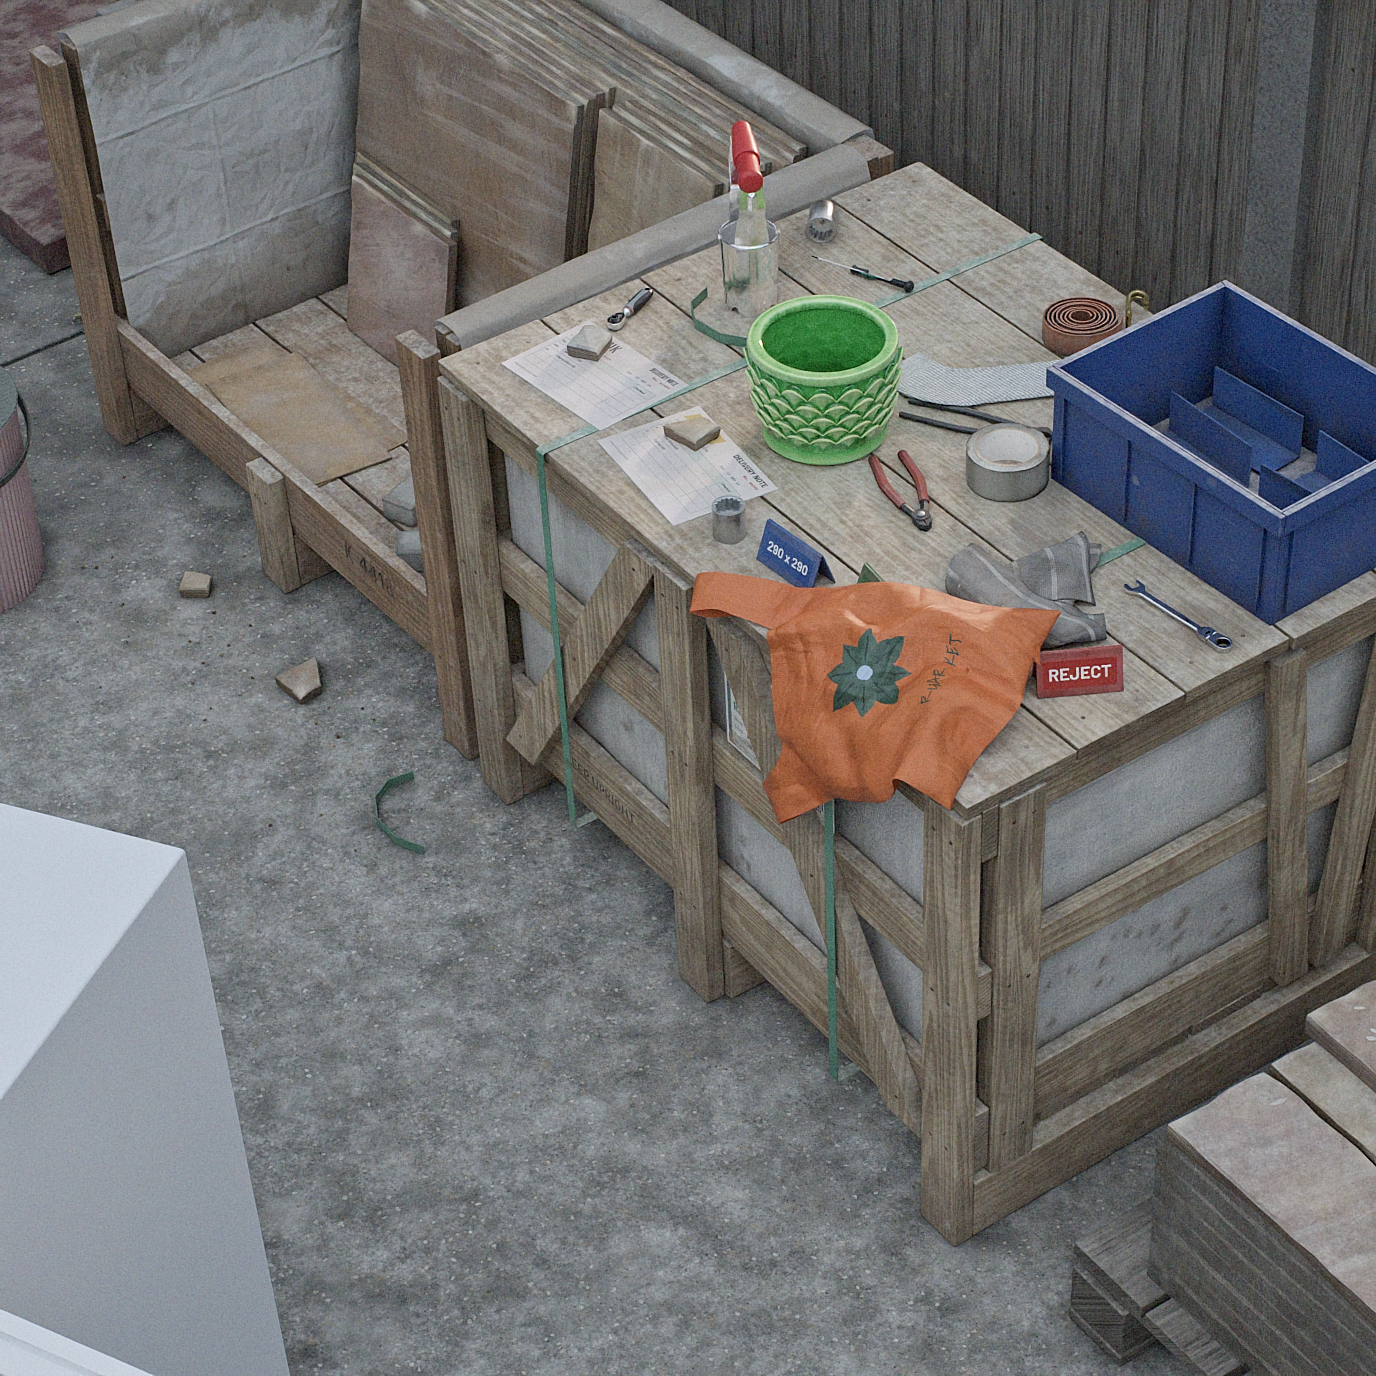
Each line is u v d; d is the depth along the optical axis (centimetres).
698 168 473.9
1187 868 398.2
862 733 370.7
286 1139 428.3
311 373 540.5
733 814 424.2
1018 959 381.7
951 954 375.9
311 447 524.5
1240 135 483.8
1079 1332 398.0
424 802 477.7
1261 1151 363.3
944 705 363.8
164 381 528.6
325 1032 442.9
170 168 527.2
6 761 489.2
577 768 455.5
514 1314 404.3
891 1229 411.8
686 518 401.7
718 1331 400.7
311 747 488.3
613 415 419.2
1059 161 522.5
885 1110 427.2
